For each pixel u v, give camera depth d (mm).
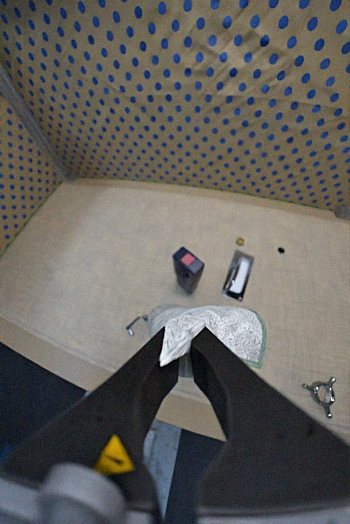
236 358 64
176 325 88
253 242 505
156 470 384
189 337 82
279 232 518
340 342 336
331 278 421
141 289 455
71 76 395
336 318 366
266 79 314
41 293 467
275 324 378
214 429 283
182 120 450
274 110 362
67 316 426
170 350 72
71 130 554
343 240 482
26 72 398
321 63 260
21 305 449
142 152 580
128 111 459
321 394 290
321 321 367
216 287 442
